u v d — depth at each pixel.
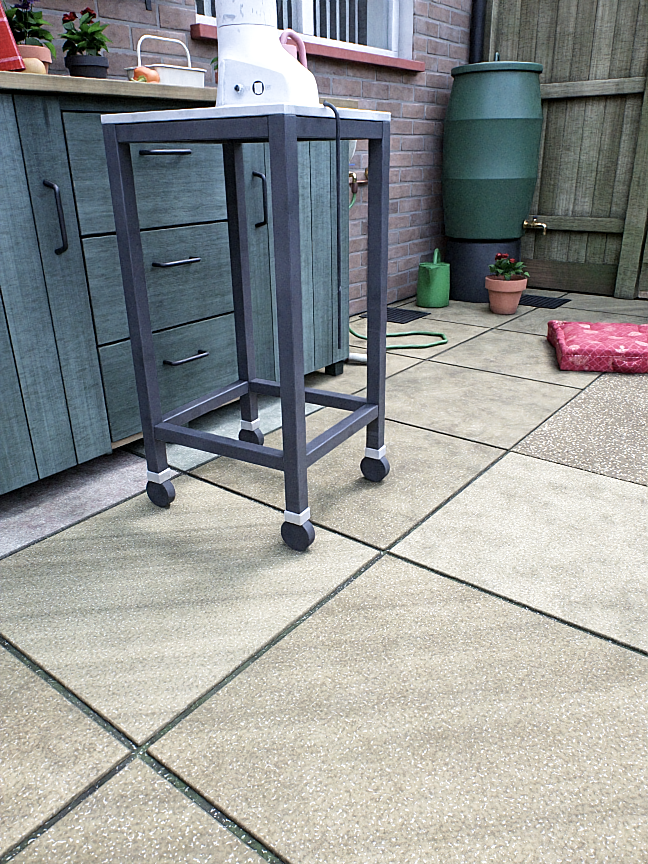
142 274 1.329
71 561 1.323
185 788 0.849
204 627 1.131
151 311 1.657
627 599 1.182
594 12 3.282
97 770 0.870
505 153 3.211
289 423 1.234
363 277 3.291
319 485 1.610
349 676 1.020
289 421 1.232
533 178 3.335
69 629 1.132
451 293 3.589
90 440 1.601
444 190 3.469
